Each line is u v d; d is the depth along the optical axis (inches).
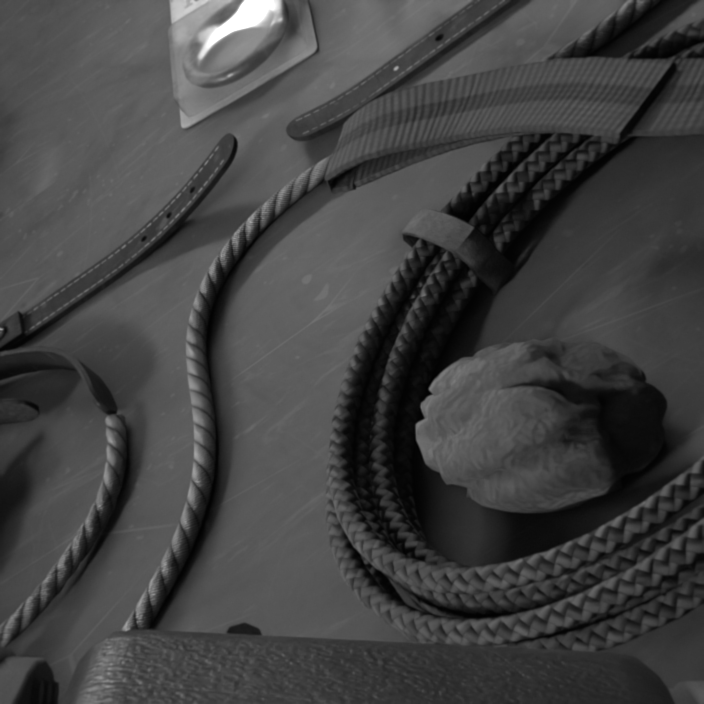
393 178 28.23
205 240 30.30
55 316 31.40
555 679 3.29
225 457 26.43
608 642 19.61
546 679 3.29
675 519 20.87
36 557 27.64
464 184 25.27
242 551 24.94
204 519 25.84
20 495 28.90
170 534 26.09
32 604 26.30
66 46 38.01
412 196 27.65
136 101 34.71
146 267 30.86
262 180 30.40
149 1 37.01
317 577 23.76
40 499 28.51
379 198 28.13
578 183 25.54
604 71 24.42
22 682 5.69
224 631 24.17
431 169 27.79
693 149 24.57
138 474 27.41
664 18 26.70
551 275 24.69
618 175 25.15
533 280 24.84
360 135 26.85
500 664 3.35
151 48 35.69
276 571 24.29
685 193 24.13
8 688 5.63
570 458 20.73
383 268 26.98
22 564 27.74
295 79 31.77
